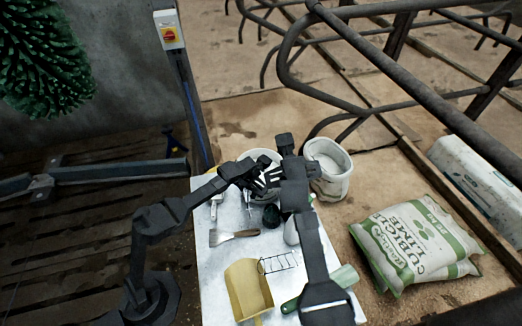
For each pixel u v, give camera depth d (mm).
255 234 978
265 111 2459
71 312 1547
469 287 1362
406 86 664
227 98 2639
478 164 1607
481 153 509
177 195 2097
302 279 876
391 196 1763
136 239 605
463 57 3008
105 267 1722
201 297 851
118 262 1743
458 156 1673
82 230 1916
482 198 1567
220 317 809
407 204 1438
